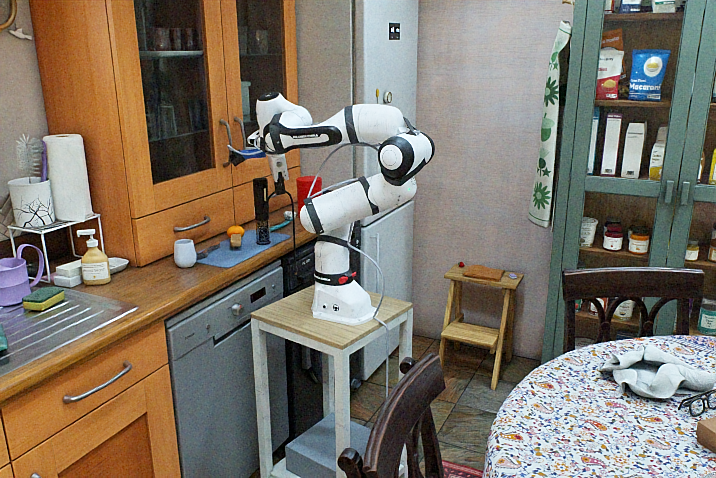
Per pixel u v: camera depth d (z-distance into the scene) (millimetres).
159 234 2064
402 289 3303
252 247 2192
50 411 1448
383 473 1194
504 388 3024
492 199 3161
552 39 2832
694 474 1276
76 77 1906
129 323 1616
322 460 2117
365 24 2528
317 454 2148
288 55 2610
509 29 2902
